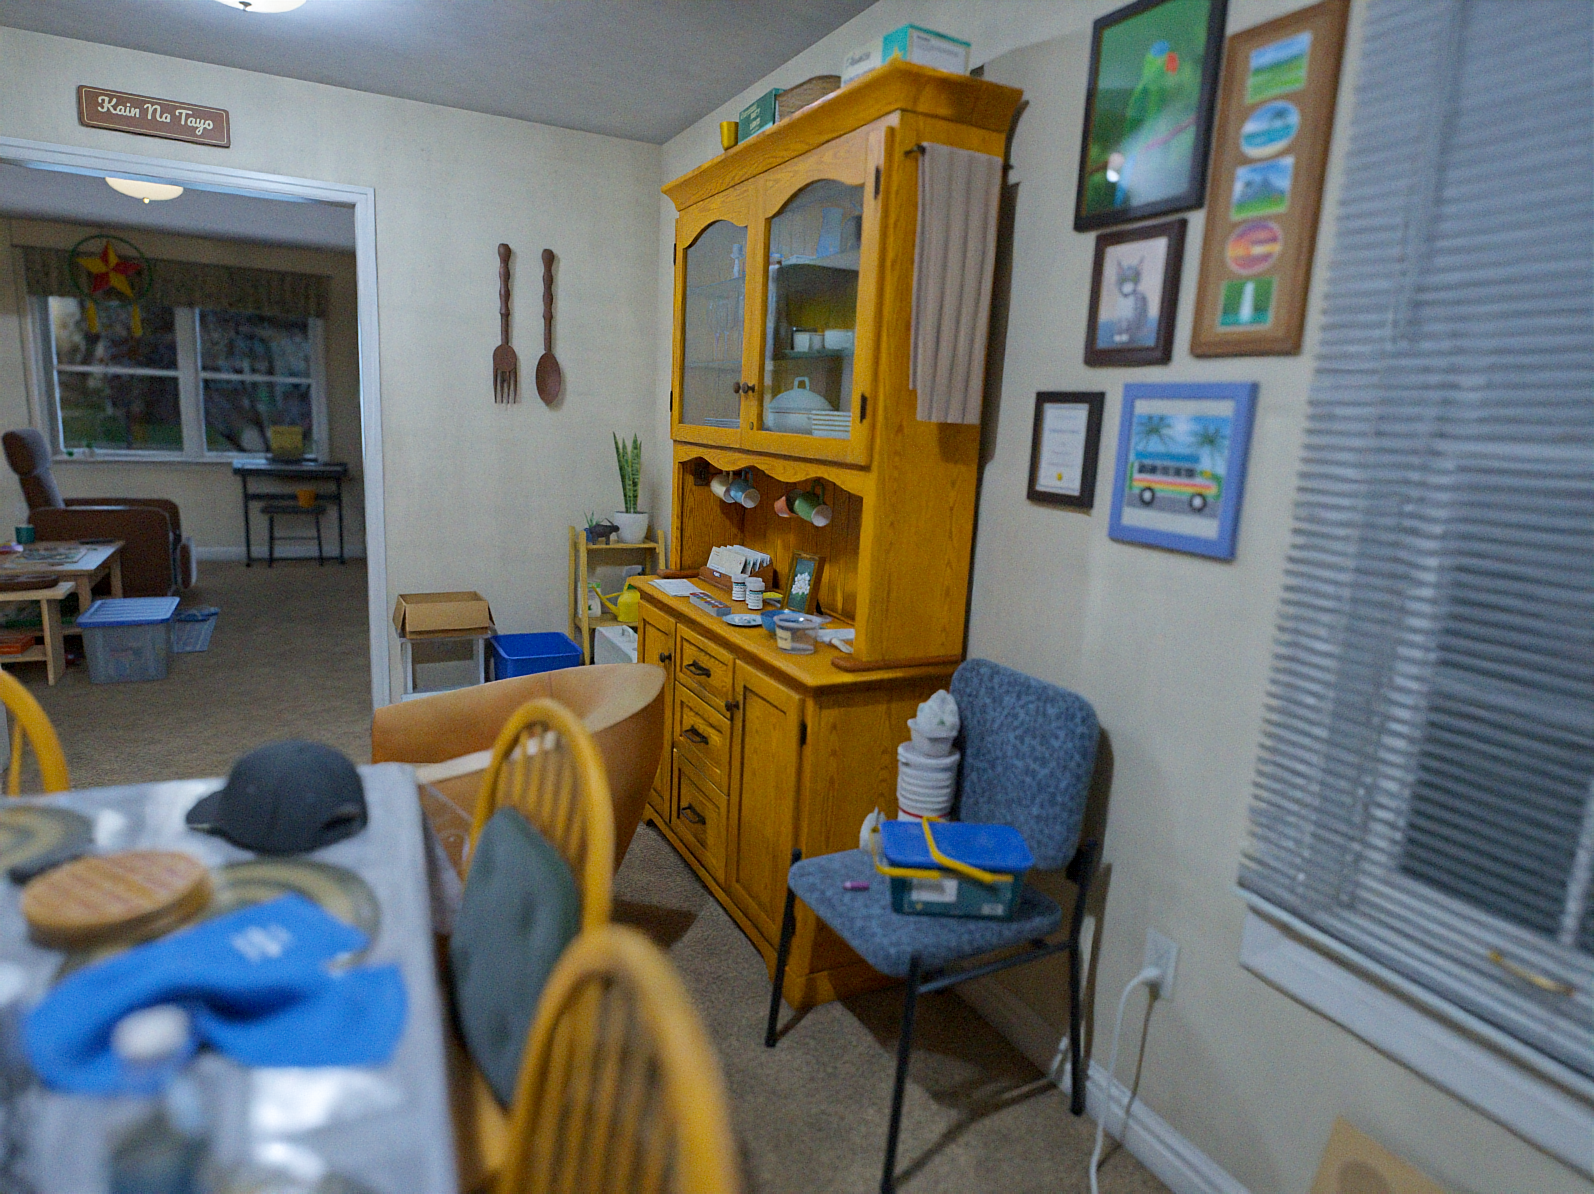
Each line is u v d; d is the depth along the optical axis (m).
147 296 7.040
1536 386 1.170
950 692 2.131
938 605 2.184
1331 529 1.423
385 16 2.759
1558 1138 1.207
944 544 2.159
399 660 3.890
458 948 1.437
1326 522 1.422
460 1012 1.393
